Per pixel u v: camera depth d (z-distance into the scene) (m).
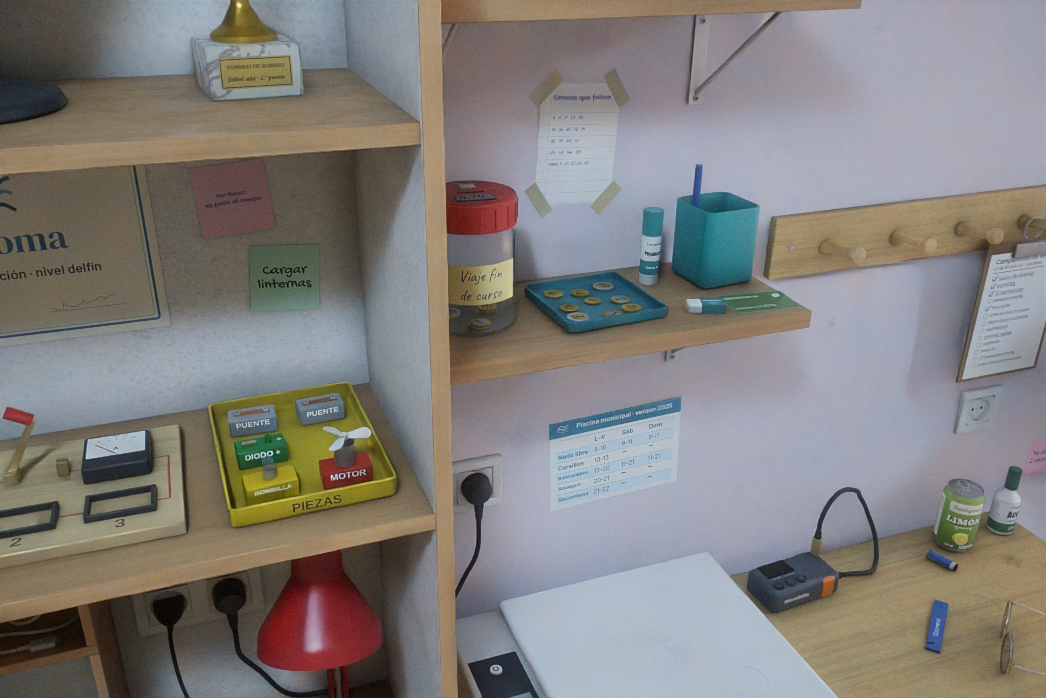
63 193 0.939
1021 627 1.445
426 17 0.708
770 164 1.264
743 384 1.408
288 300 1.064
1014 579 1.548
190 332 1.042
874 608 1.479
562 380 1.288
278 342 1.083
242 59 0.804
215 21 0.925
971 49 1.304
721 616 1.297
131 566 0.825
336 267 1.071
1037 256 1.457
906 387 1.535
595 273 1.226
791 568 1.495
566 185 1.169
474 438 1.276
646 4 0.888
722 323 1.082
